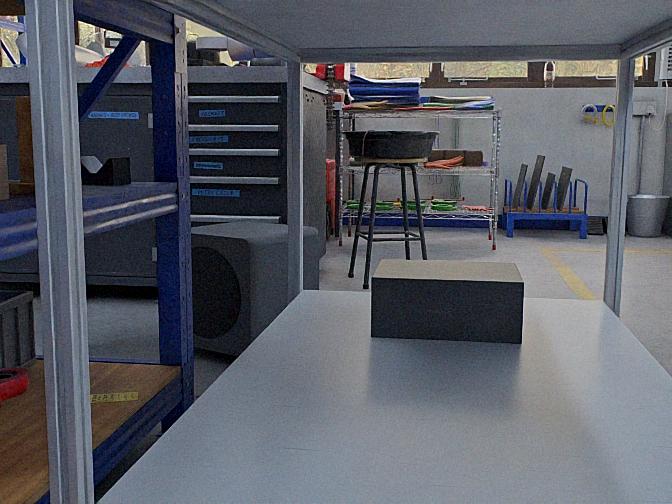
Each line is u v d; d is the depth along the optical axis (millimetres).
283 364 1488
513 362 1510
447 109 4537
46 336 867
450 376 1420
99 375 1645
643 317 2892
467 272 1734
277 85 2855
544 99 5428
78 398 879
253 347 1605
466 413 1233
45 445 1279
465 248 4610
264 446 1099
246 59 3604
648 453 1085
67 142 838
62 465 894
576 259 4225
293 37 1834
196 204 2964
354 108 4564
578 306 2006
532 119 5459
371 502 934
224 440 1120
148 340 2534
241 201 2938
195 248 2275
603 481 996
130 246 3028
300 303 2022
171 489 966
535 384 1378
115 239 3032
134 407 1461
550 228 5549
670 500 947
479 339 1654
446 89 5511
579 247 4675
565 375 1431
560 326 1795
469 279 1650
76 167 859
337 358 1529
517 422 1196
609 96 5366
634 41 1808
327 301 2048
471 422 1194
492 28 1664
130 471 1017
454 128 5543
